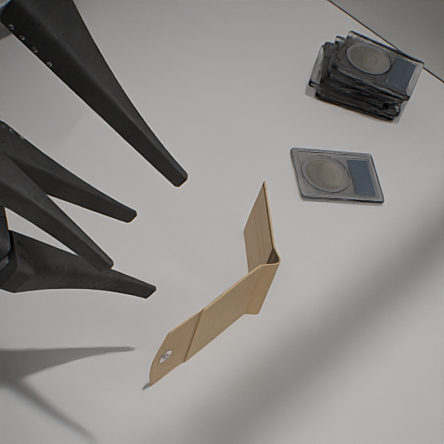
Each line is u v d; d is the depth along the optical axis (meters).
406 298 1.057
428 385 1.001
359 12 1.286
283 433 0.933
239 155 1.115
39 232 0.996
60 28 0.647
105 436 0.890
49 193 0.881
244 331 0.986
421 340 1.031
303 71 1.216
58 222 0.610
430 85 1.256
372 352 1.008
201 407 0.929
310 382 0.971
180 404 0.925
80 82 0.655
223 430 0.921
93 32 1.170
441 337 1.039
